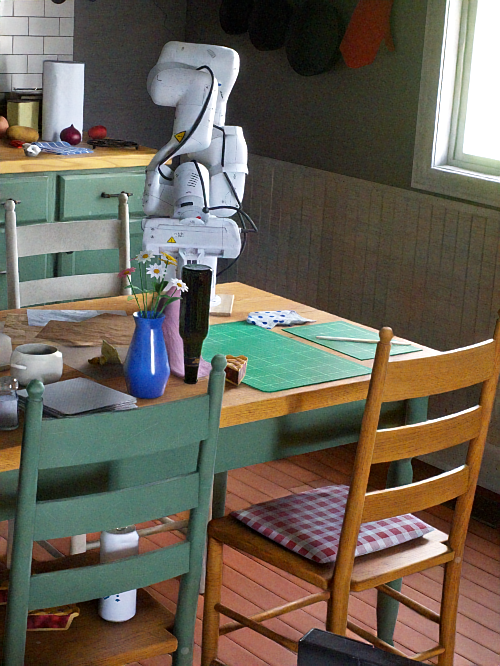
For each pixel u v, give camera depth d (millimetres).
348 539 2608
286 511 2893
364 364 2967
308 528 2815
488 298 4375
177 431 2231
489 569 3849
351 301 4865
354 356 3011
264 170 5146
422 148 4497
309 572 2692
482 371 2687
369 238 4758
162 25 5344
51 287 3569
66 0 5058
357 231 4800
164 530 3471
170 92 3063
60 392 2559
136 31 5277
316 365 2926
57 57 5092
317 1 4738
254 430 2774
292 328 3205
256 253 5239
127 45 5267
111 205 4636
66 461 2125
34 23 5000
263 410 2700
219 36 5257
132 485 2613
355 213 4796
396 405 3017
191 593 2385
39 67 5055
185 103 3053
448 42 4391
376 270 4752
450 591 2876
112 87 5271
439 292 4535
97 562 2673
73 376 2760
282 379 2816
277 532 2800
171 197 3025
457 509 2829
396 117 4591
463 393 4505
